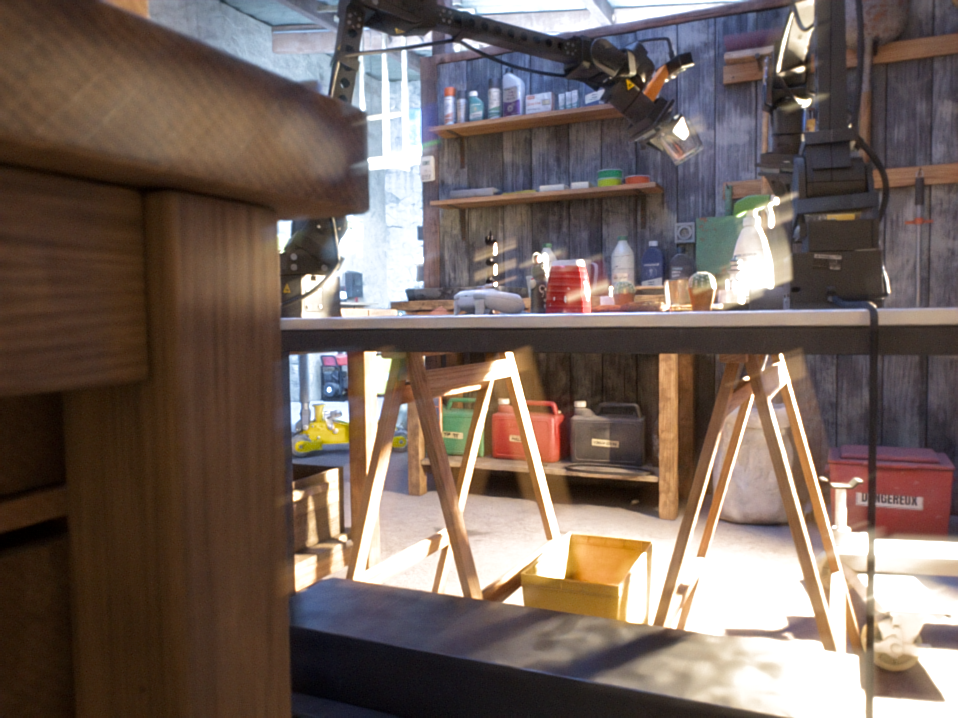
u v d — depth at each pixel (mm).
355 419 2227
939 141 2921
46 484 360
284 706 385
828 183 921
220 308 343
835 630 1410
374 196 8546
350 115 396
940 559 1838
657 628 1130
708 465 1366
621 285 1682
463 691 1044
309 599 1267
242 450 356
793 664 1008
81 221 294
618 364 3483
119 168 282
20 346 272
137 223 317
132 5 398
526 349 919
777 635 1884
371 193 8489
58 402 365
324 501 2174
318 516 2151
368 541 1713
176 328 321
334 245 1210
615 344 874
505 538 2747
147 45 281
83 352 295
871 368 741
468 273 3770
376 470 1658
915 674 1671
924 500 2590
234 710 353
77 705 355
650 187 3220
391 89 8640
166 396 322
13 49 236
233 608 352
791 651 1047
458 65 3734
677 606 1563
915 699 1563
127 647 340
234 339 351
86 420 343
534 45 1420
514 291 3385
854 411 3091
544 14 5922
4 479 342
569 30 5847
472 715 1041
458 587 2251
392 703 1092
